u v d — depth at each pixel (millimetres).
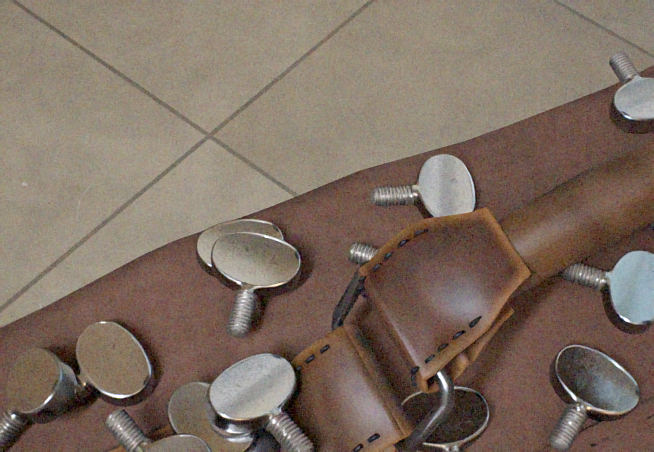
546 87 805
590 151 362
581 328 326
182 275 324
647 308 325
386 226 336
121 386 302
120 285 323
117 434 285
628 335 327
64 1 829
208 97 784
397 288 263
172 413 293
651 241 345
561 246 256
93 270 701
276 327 319
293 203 342
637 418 314
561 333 324
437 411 267
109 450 302
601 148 363
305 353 299
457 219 259
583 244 258
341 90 794
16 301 686
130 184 739
